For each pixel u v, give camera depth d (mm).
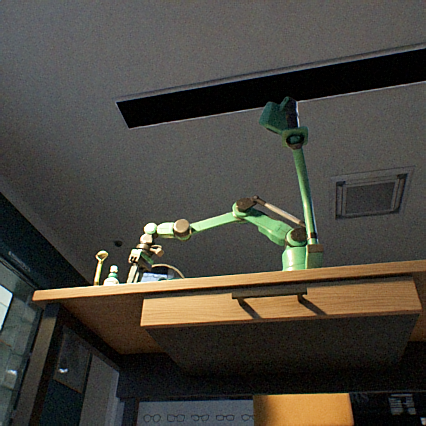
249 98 2923
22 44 2683
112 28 2575
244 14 2476
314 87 2832
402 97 2911
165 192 3836
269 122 1113
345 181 3600
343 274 908
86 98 3010
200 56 2709
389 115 3040
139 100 2969
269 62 2727
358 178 3547
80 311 1101
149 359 1335
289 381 1200
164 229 1316
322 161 3444
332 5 2416
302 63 2724
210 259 4778
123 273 5120
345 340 991
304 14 2464
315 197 3821
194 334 993
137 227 4308
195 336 1003
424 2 2385
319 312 877
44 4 2469
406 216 4004
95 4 2458
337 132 3187
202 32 2576
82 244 4611
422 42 2580
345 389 1154
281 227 1258
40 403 935
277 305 908
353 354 1068
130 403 1428
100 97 2998
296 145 1019
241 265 4865
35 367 964
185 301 965
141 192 3848
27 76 2876
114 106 3059
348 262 4728
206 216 4114
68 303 1062
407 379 1134
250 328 951
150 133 3260
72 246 4652
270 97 2910
